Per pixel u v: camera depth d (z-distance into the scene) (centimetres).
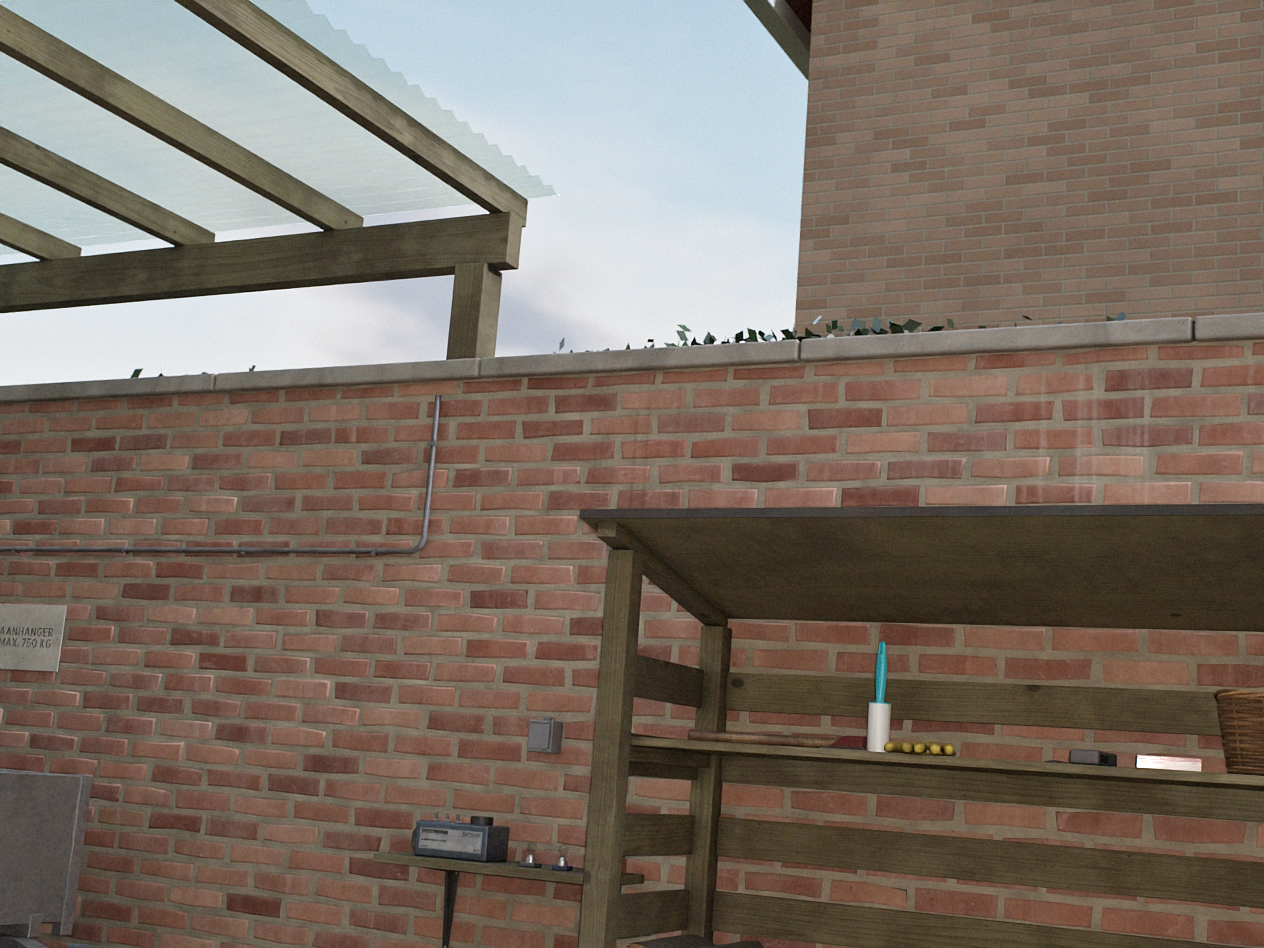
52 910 417.3
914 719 357.3
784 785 367.4
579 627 401.3
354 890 414.8
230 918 430.4
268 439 457.9
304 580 442.6
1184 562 300.5
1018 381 364.4
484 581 416.4
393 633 425.9
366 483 439.7
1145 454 349.1
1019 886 341.9
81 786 426.0
